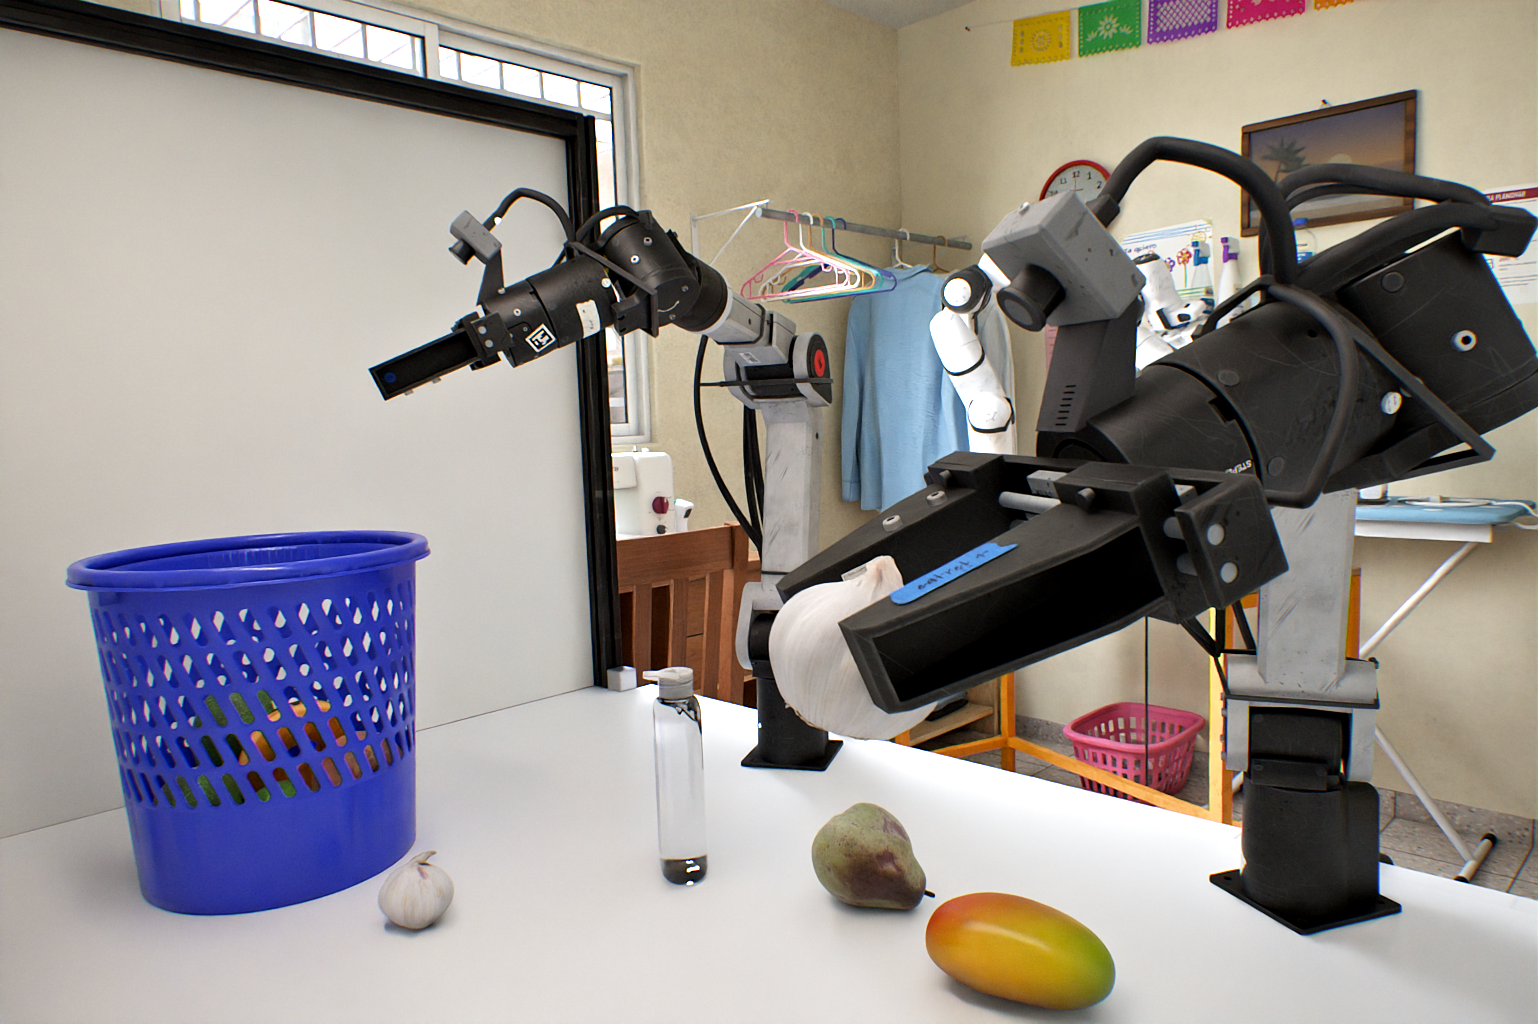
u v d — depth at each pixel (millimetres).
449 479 1240
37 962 711
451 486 1242
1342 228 2700
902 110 3636
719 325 891
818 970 667
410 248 1193
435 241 1215
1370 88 2626
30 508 942
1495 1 2430
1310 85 2722
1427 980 632
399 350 1188
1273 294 306
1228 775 1951
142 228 997
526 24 2578
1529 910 719
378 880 822
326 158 1120
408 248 1191
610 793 997
